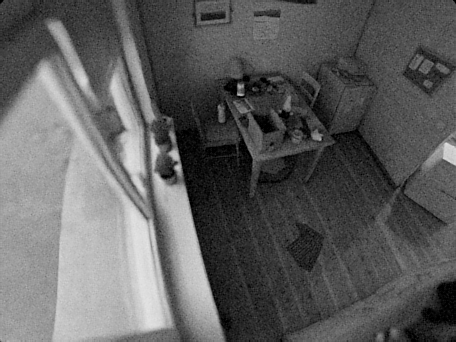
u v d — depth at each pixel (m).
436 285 1.027
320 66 2.611
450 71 1.474
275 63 2.439
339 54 2.494
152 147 1.643
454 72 1.456
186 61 2.137
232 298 1.825
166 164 1.278
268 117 1.885
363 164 2.676
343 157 2.740
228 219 2.274
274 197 2.416
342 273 1.909
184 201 1.387
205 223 2.248
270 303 1.790
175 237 1.252
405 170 2.214
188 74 2.273
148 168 1.532
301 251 2.064
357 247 2.053
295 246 2.096
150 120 1.730
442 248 1.959
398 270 1.861
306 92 2.491
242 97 2.224
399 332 0.904
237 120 2.034
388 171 2.515
